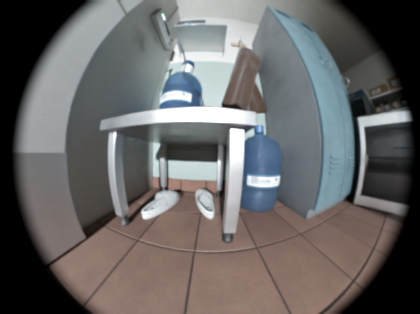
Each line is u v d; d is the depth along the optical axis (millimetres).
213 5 428
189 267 139
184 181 653
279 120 497
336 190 239
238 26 633
